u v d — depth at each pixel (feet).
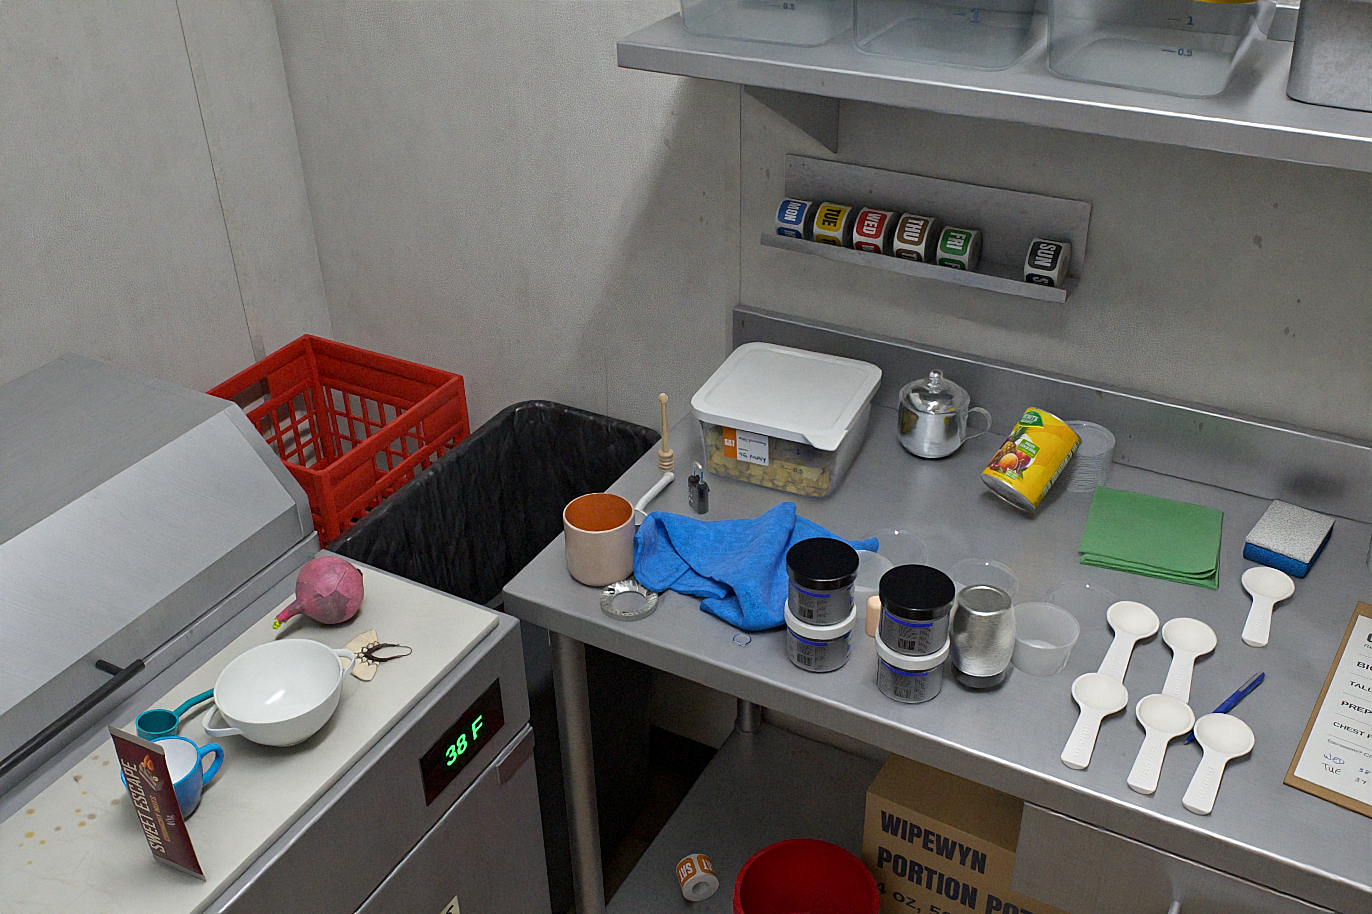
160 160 6.309
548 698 6.262
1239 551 4.993
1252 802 3.939
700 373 6.485
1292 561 4.826
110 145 6.043
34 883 3.745
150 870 3.776
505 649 4.742
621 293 6.484
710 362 6.422
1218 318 5.102
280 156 6.983
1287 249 4.853
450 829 4.709
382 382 7.175
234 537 4.773
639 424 6.847
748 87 4.647
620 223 6.281
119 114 6.045
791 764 7.012
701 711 7.706
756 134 5.695
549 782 6.536
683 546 4.973
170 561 4.579
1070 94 4.037
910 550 5.038
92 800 4.008
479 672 4.621
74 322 6.105
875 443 5.698
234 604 4.813
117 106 6.025
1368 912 3.699
